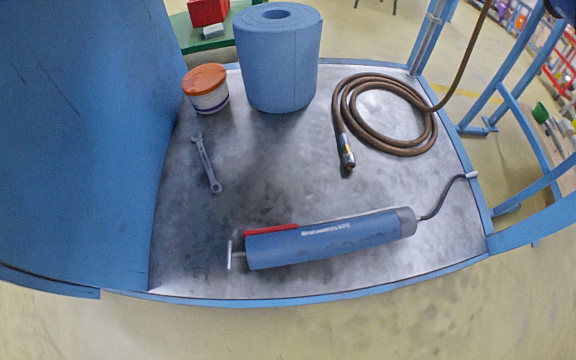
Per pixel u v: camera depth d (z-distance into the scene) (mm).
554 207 182
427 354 408
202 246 366
